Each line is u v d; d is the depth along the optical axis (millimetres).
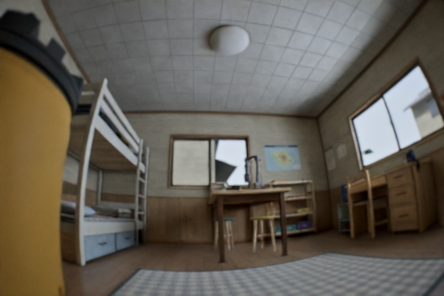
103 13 1609
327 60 2596
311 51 2452
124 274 1139
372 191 2534
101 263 1288
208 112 3997
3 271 226
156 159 3547
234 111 4063
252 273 1344
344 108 3342
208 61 2665
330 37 2161
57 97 653
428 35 1281
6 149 362
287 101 3736
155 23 1931
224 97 3567
